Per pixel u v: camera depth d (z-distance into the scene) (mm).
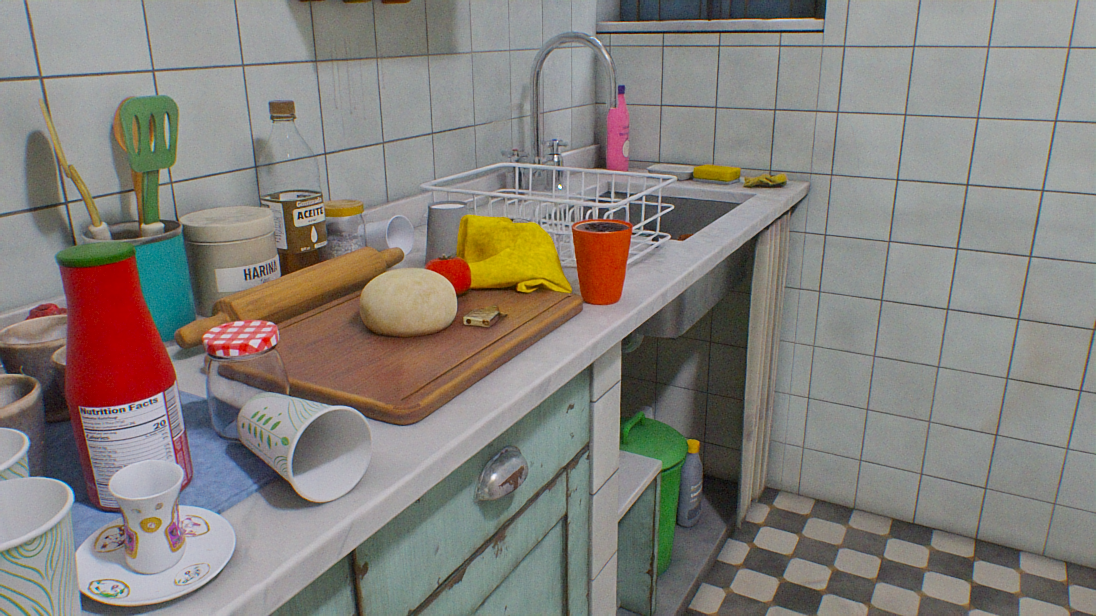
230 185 1203
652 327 1547
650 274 1262
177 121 942
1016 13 1690
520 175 1762
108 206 1041
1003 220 1816
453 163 1686
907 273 1950
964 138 1806
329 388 825
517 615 1048
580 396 1097
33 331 813
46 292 987
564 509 1108
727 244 1447
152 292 965
